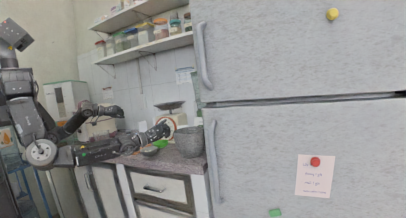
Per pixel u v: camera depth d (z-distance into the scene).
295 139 0.452
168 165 0.777
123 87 1.566
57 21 1.591
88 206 1.235
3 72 0.534
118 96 1.611
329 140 0.417
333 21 0.368
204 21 0.500
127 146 0.682
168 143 1.064
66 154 0.558
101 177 1.071
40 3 1.447
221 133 0.540
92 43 1.671
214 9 0.480
